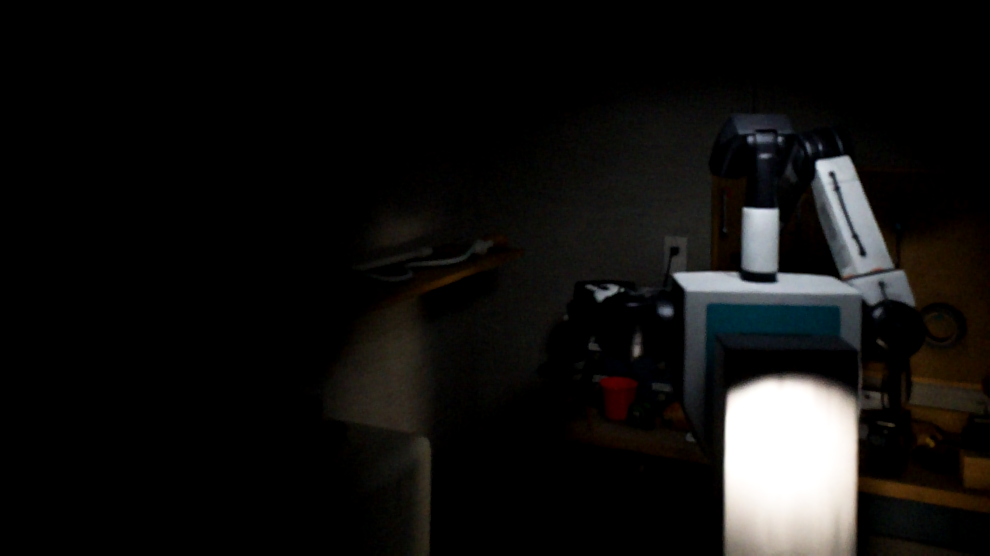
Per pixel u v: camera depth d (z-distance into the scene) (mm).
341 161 2168
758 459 1372
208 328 1744
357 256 2241
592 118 2763
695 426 1494
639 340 1562
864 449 2211
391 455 1767
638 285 2532
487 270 2915
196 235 1709
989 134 2315
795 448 1369
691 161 2636
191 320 1700
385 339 2376
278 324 1940
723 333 1461
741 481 1373
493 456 2910
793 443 1369
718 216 2581
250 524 1455
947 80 2354
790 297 1484
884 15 2416
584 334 2287
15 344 1353
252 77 1854
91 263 1481
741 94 2575
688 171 2640
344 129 2178
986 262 2298
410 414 2511
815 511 1369
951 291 2332
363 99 2256
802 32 2504
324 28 2092
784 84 2525
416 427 2545
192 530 1432
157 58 1609
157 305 1619
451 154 2728
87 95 1468
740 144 1566
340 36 2155
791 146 1578
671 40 2659
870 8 2431
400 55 2427
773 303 1486
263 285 1898
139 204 1575
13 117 1344
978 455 1996
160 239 1623
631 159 2712
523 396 2865
